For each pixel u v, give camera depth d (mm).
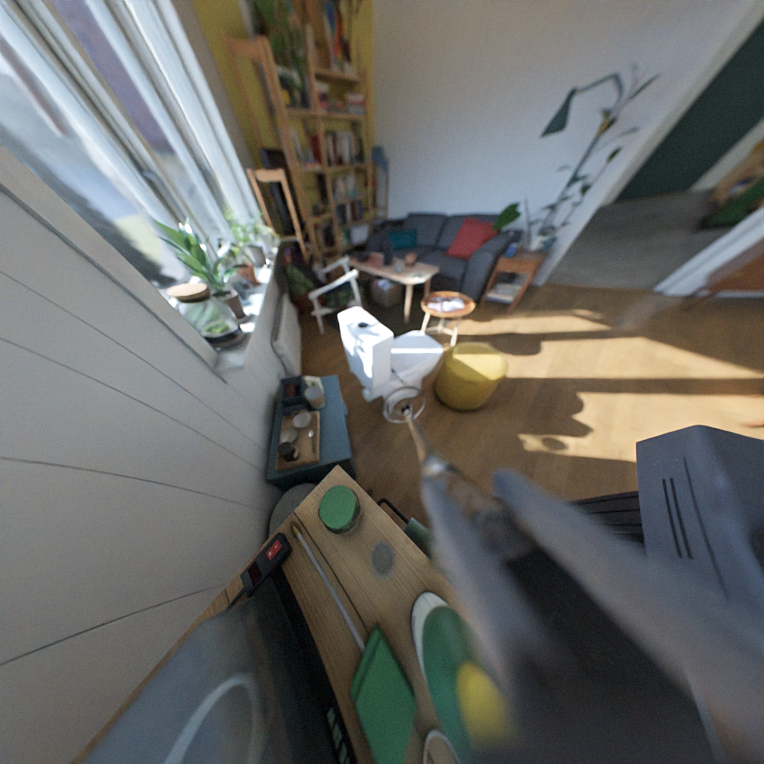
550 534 100
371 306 2770
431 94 2637
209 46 1977
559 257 2595
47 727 359
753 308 2080
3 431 337
